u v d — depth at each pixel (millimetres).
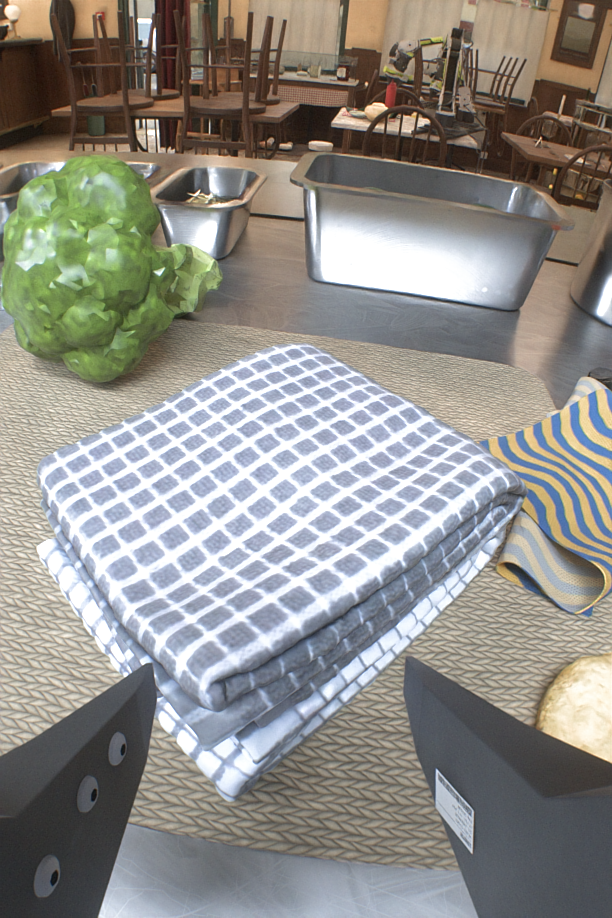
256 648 143
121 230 284
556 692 204
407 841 169
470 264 469
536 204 508
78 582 213
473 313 492
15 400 336
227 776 168
